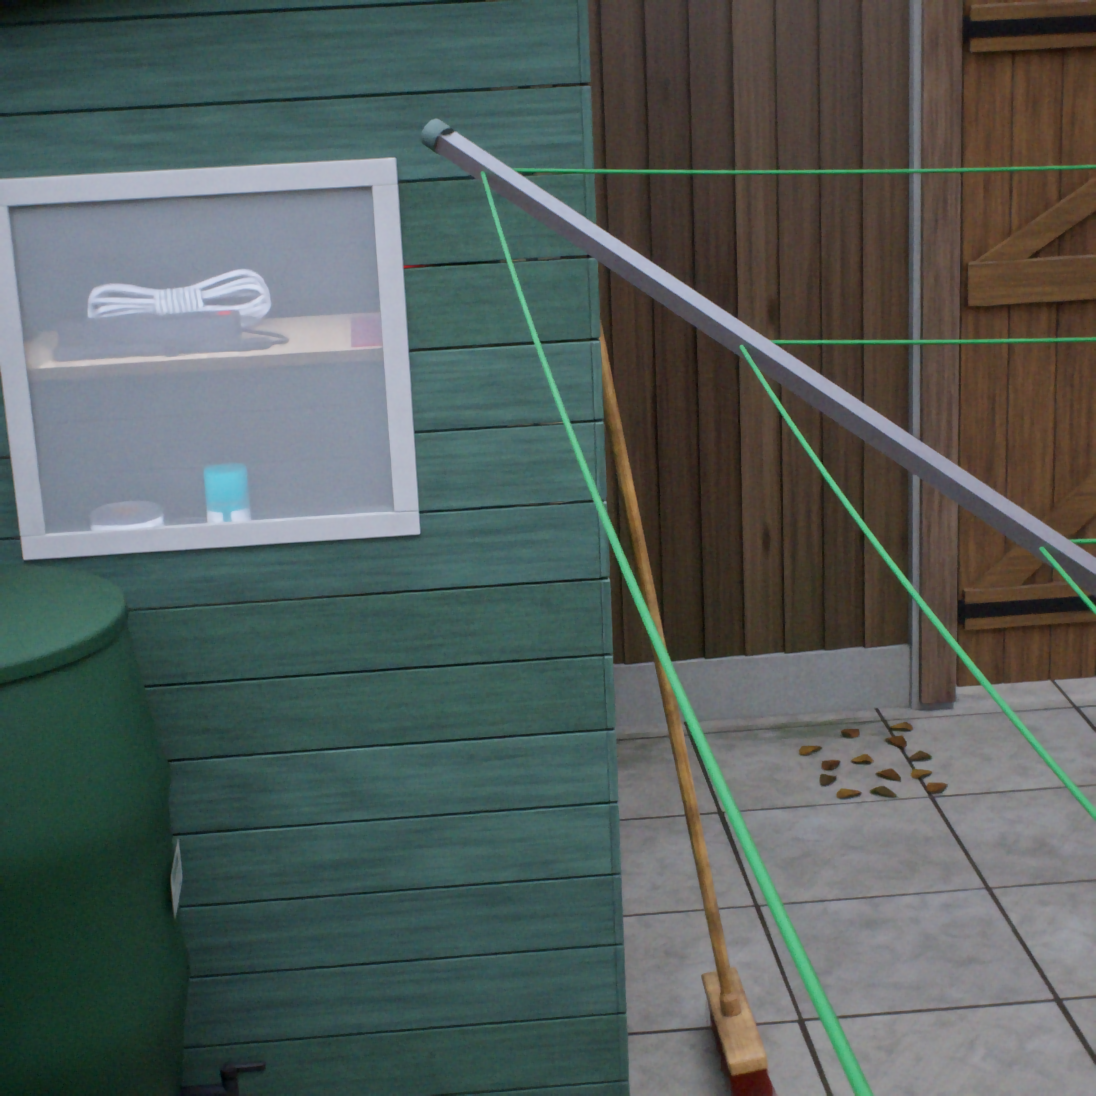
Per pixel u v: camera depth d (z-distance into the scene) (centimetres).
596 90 488.7
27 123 300.0
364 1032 343.3
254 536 318.3
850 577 526.0
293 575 321.2
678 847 464.3
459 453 318.0
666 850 463.1
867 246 502.4
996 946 415.9
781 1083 373.0
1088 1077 370.5
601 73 487.9
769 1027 391.2
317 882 335.4
